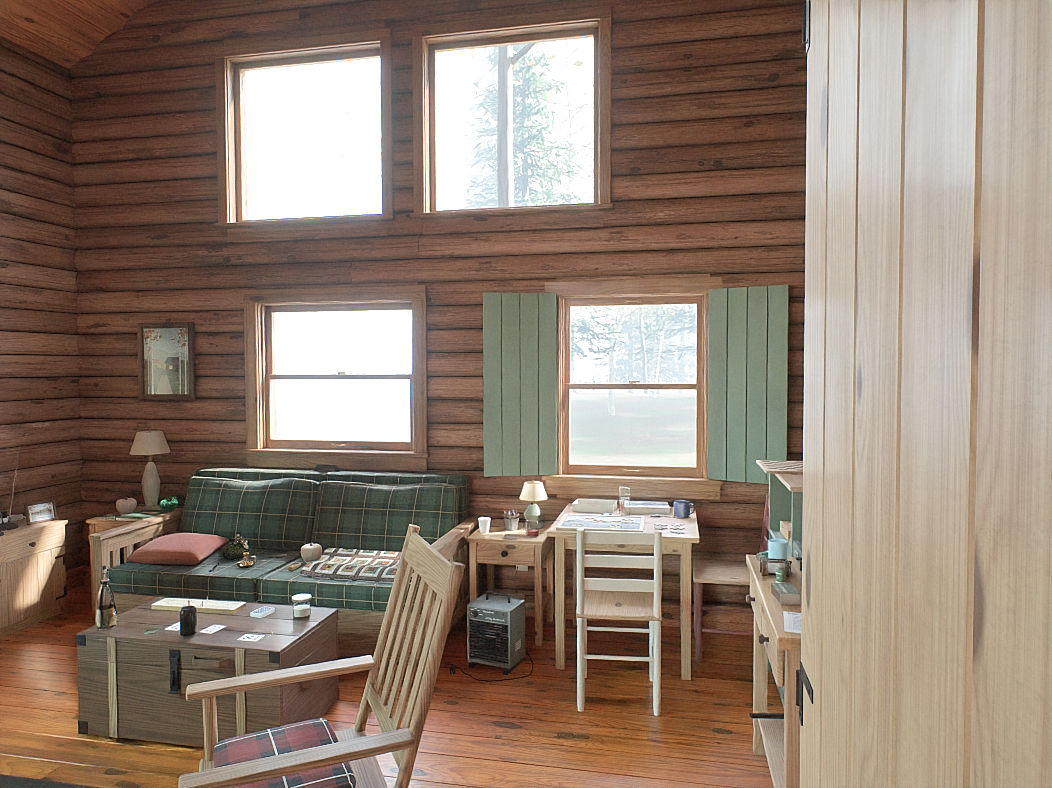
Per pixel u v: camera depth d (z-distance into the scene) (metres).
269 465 4.824
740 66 4.143
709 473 4.173
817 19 0.737
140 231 4.988
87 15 4.747
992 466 0.327
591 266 4.352
